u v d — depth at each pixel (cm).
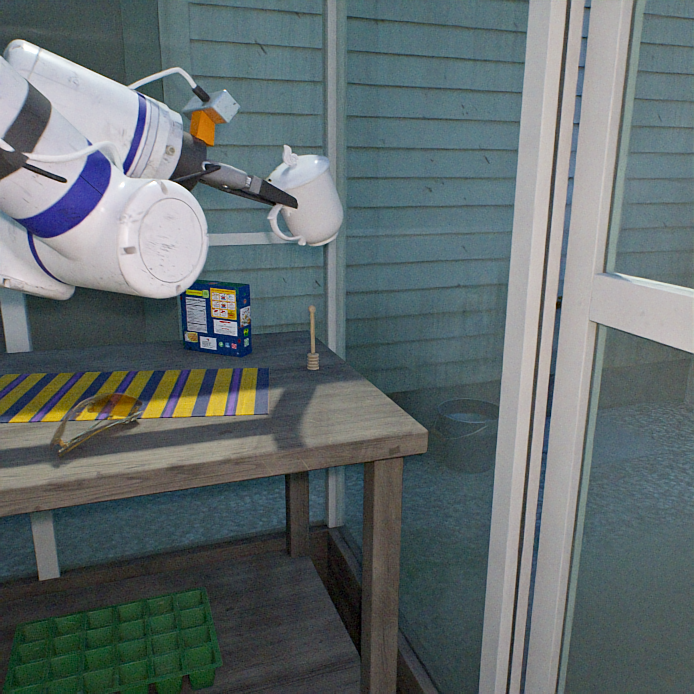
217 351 119.1
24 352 119.6
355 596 137.7
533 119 67.3
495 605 83.1
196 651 109.2
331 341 142.8
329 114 130.0
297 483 138.6
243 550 148.2
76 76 61.6
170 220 53.7
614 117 63.0
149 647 109.1
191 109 73.7
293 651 115.4
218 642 117.5
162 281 53.9
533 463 77.3
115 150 53.4
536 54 65.9
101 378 104.8
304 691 106.6
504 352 76.2
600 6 62.7
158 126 66.2
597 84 64.0
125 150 64.8
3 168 44.6
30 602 127.8
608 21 61.9
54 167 47.1
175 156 67.9
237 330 116.1
